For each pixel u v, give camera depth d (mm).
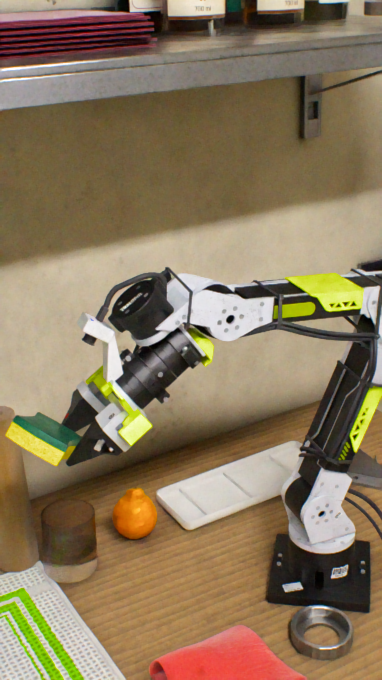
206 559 1287
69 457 967
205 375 1573
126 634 1148
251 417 1670
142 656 1110
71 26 924
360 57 1042
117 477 1505
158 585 1237
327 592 1188
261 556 1289
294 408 1725
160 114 1348
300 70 1001
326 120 1526
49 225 1310
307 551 1179
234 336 999
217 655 1067
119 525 1317
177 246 1447
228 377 1604
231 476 1476
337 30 1118
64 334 1387
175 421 1571
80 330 1401
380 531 1237
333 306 1035
